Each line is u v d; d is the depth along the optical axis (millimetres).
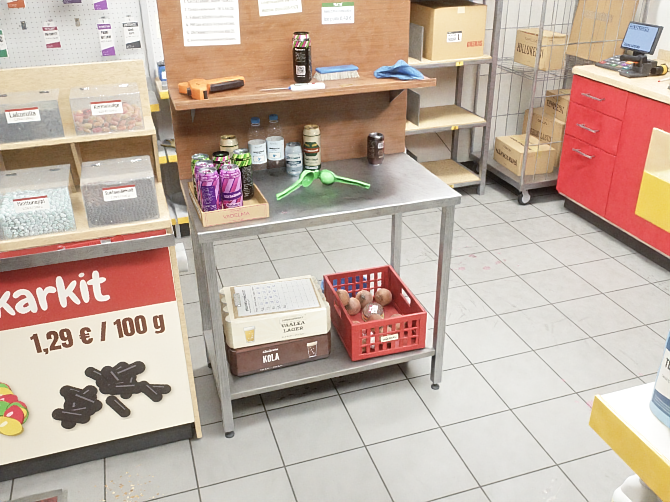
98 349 2074
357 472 2230
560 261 3555
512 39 4460
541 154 4219
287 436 2389
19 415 2089
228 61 2251
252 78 2302
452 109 4412
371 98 2477
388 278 2803
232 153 2282
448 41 3876
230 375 2402
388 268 2785
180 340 2155
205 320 2645
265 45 2266
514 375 2685
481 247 3717
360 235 3879
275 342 2386
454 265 3532
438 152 4669
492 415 2474
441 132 4605
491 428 2411
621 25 4009
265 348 2372
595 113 3687
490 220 4042
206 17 2165
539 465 2247
